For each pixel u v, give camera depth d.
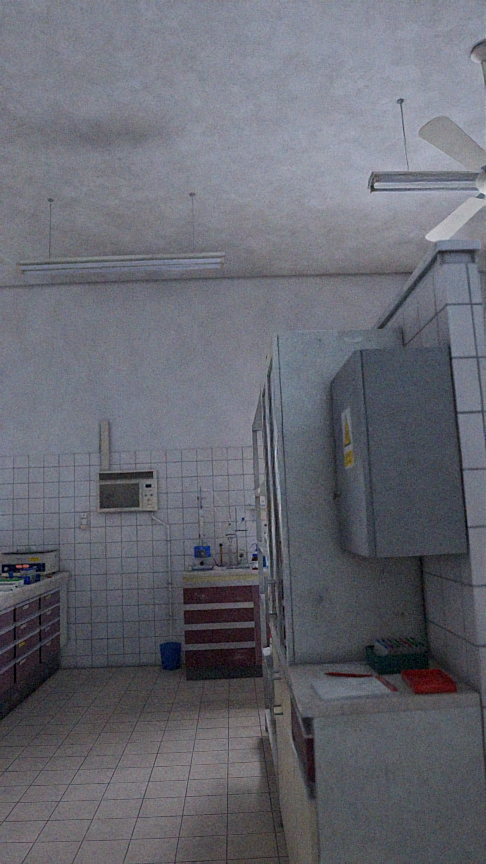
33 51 2.930
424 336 1.759
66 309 5.900
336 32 2.905
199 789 2.871
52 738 3.628
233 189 4.346
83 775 3.073
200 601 4.910
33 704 4.337
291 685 1.654
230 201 4.514
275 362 1.951
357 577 1.854
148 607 5.491
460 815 1.386
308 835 1.418
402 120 3.617
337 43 2.978
